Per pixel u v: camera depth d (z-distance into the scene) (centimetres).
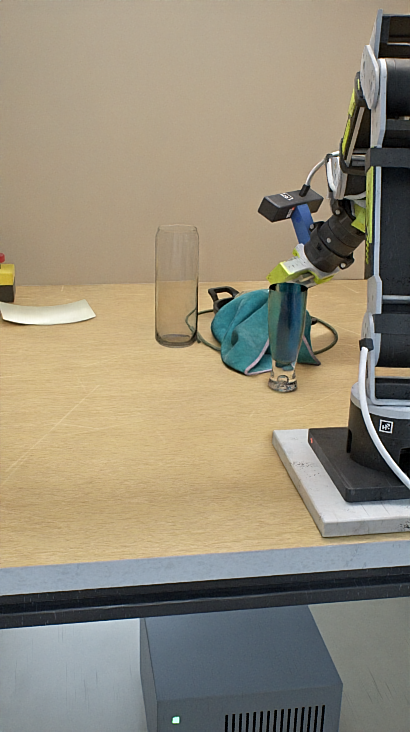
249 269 167.5
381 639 156.6
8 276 149.1
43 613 77.9
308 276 120.5
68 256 161.0
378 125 86.7
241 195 162.2
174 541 79.1
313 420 105.7
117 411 107.0
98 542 78.6
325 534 80.0
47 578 75.6
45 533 79.9
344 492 83.2
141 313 146.5
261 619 133.4
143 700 140.6
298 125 159.2
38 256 160.1
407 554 80.9
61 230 159.1
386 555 80.5
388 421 84.0
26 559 75.8
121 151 155.8
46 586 75.8
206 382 116.9
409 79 85.7
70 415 105.5
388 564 80.9
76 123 152.9
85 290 159.5
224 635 129.6
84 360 124.0
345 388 116.0
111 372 119.7
